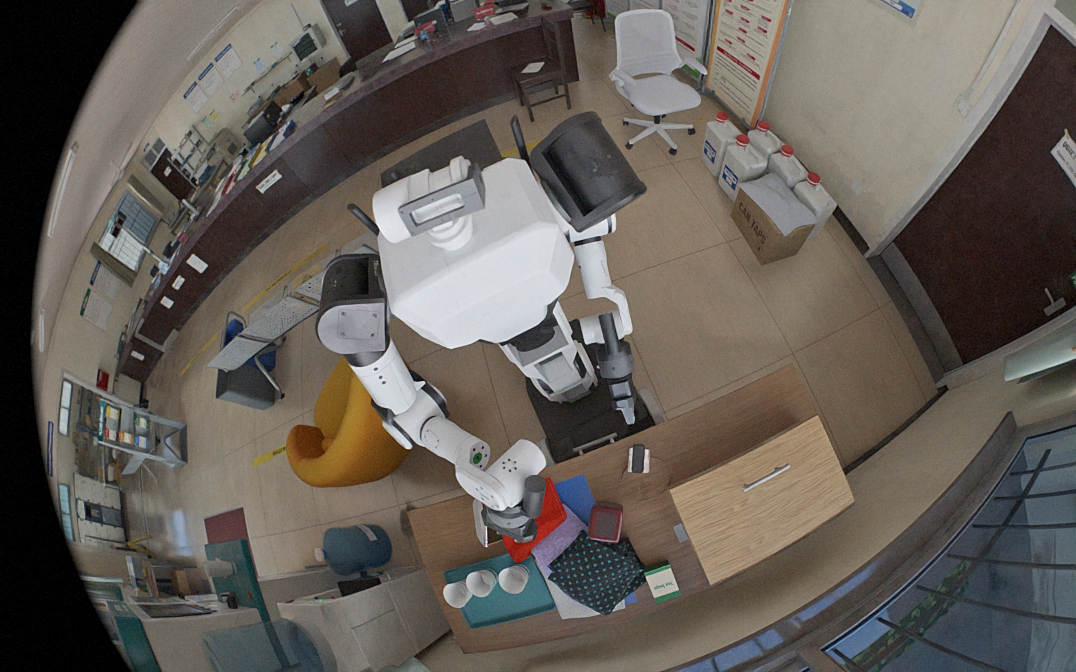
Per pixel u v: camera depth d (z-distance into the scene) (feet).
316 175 7.481
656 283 6.407
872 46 3.602
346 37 10.792
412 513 2.764
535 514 1.714
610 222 2.370
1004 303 3.644
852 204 6.289
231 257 7.139
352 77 6.410
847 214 6.574
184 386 5.799
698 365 5.830
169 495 4.020
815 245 6.695
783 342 5.932
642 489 2.866
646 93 6.555
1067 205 1.766
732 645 1.849
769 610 2.211
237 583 1.808
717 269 6.492
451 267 1.268
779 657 1.675
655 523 2.754
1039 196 2.259
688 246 6.694
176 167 6.597
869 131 4.873
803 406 3.072
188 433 5.136
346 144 7.323
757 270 6.474
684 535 2.699
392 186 0.942
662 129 7.604
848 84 4.673
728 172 6.627
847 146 5.621
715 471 2.556
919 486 2.704
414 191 0.956
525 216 1.329
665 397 5.653
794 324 6.051
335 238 7.361
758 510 2.425
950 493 2.070
